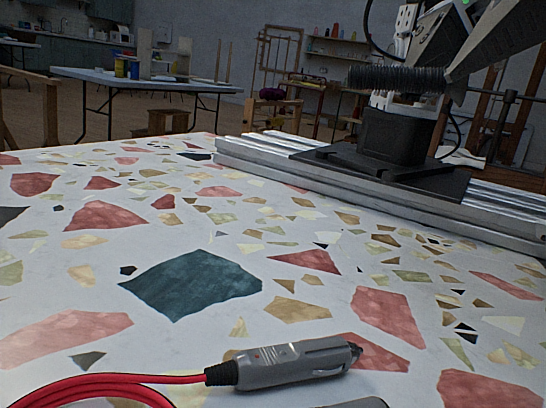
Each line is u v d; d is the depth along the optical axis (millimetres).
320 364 220
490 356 278
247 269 339
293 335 265
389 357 260
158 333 246
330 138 7243
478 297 358
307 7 8722
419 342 280
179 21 10274
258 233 413
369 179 527
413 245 452
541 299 375
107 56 7708
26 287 268
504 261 450
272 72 9423
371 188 547
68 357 216
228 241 384
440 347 279
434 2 508
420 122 557
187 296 288
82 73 3202
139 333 243
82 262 308
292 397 215
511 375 263
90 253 322
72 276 288
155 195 469
